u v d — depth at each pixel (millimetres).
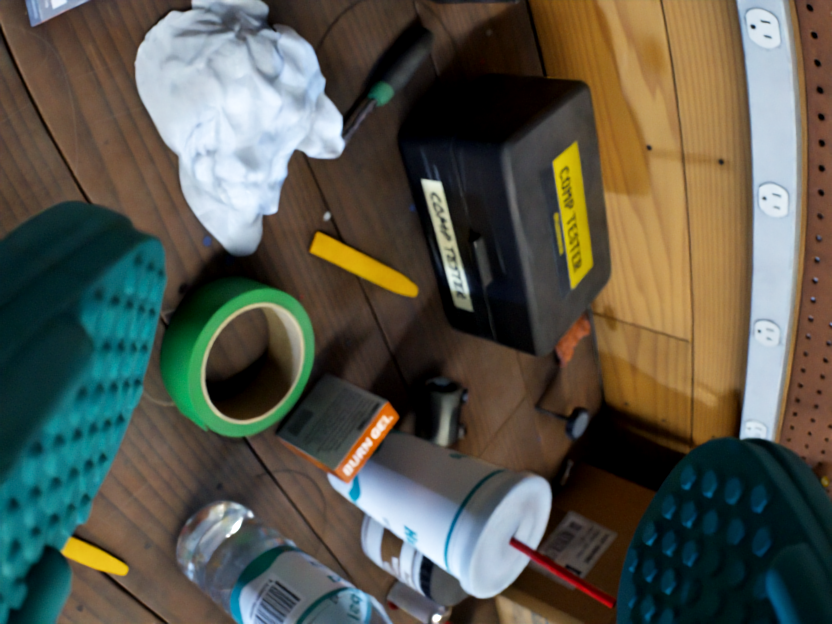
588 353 868
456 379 664
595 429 955
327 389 517
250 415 447
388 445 537
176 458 447
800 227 554
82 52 327
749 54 453
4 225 322
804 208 538
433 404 601
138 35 349
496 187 479
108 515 415
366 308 547
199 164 394
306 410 512
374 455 533
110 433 61
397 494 504
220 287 422
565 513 878
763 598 50
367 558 637
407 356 600
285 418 513
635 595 71
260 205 423
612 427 978
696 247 661
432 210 541
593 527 849
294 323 448
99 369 52
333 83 462
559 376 824
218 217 423
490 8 560
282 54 384
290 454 527
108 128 354
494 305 564
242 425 437
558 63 622
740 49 482
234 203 422
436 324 618
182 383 403
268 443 507
